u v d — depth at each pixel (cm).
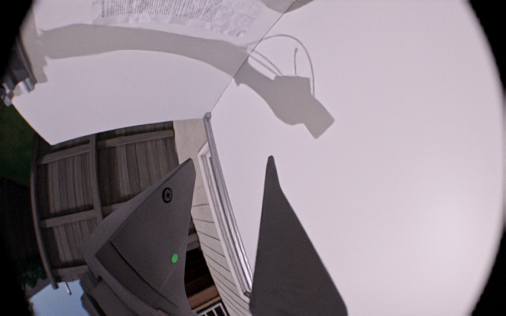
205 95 59.7
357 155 25.5
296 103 35.5
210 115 74.0
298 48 31.3
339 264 30.1
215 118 71.5
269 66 40.0
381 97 19.5
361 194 25.5
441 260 8.0
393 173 19.6
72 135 32.3
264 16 31.4
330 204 31.8
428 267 10.5
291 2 27.6
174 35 28.2
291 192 41.2
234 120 58.5
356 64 21.8
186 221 8.8
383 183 21.4
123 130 149.5
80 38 11.2
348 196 28.0
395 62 15.2
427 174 13.6
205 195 122.6
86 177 105.8
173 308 6.3
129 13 16.0
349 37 21.0
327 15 22.8
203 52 38.0
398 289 15.6
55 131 22.6
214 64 44.6
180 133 164.9
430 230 12.1
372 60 18.9
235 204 68.2
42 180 52.4
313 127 33.0
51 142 23.4
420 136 14.3
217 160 73.6
